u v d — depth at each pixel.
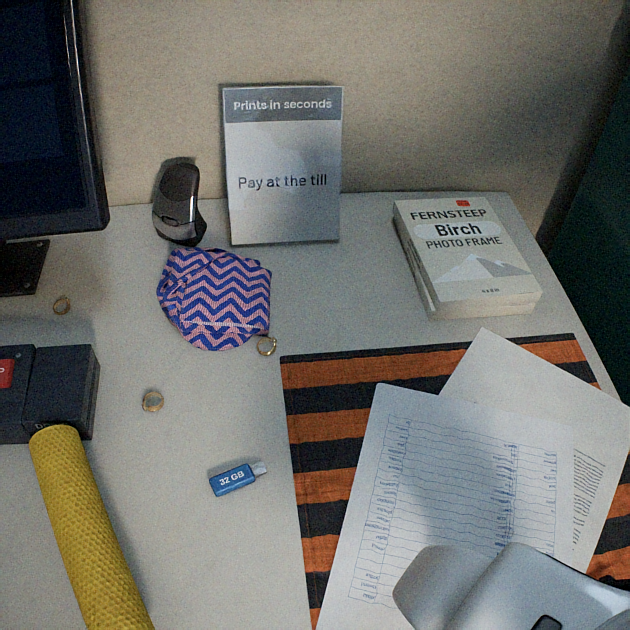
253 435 0.517
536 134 0.734
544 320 0.636
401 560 0.442
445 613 0.238
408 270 0.676
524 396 0.560
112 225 0.703
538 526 0.465
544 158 0.769
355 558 0.442
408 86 0.657
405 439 0.520
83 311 0.604
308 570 0.435
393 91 0.660
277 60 0.609
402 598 0.269
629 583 0.194
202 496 0.473
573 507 0.478
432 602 0.244
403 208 0.699
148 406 0.521
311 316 0.618
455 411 0.541
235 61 0.602
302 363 0.574
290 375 0.563
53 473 0.421
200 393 0.543
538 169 0.784
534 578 0.195
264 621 0.405
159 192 0.647
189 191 0.634
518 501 0.481
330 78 0.636
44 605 0.394
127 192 0.722
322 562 0.440
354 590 0.424
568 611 0.184
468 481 0.491
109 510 0.456
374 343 0.598
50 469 0.424
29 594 0.398
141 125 0.647
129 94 0.611
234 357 0.575
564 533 0.461
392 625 0.406
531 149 0.754
